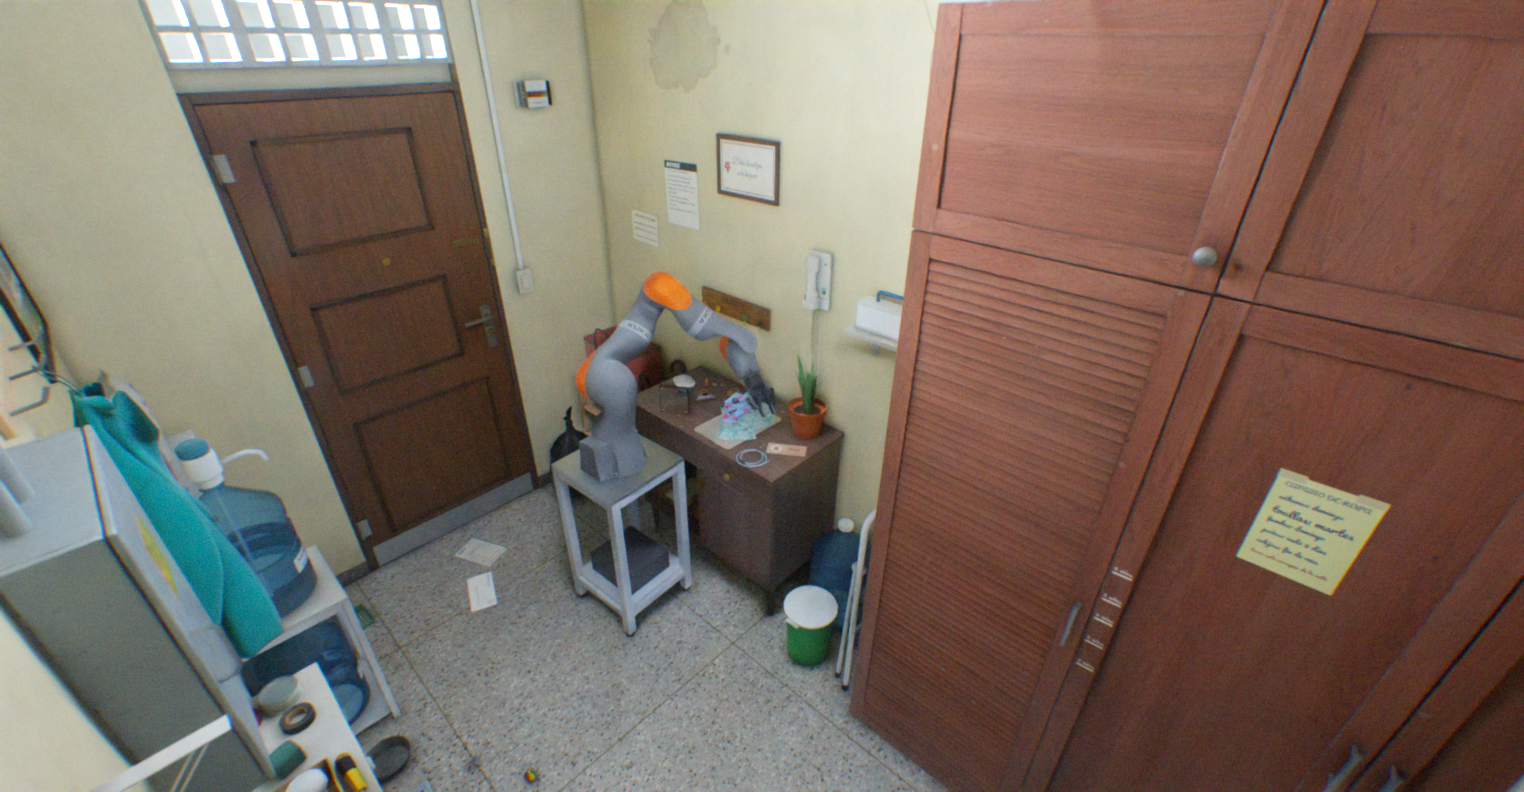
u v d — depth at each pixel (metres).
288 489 2.605
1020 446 1.470
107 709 0.808
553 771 2.180
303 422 2.562
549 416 3.460
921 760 2.157
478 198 2.774
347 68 2.331
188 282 2.150
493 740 2.277
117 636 0.790
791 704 2.407
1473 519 0.967
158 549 0.988
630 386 2.312
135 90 1.910
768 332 2.728
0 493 0.726
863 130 2.064
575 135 3.010
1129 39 1.055
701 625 2.737
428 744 2.262
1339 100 0.909
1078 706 1.612
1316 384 1.044
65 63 1.791
